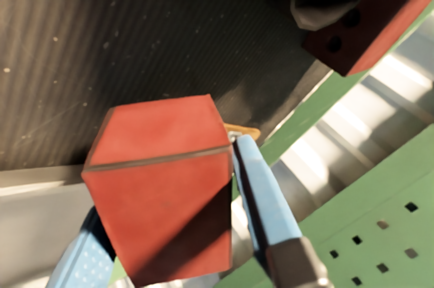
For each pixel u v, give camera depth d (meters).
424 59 0.298
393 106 0.317
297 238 0.053
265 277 0.380
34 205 0.158
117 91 0.139
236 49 0.171
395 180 0.280
